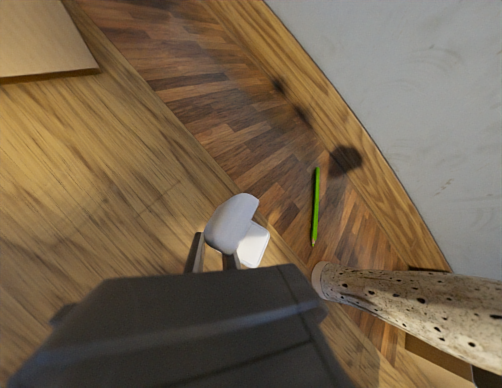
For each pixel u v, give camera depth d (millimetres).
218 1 254
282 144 239
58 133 108
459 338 69
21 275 80
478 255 237
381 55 177
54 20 89
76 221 101
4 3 72
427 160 213
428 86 167
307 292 53
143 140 140
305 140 278
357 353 191
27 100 104
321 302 53
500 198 180
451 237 252
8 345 71
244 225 88
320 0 179
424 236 282
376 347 211
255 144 210
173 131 158
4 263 78
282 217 194
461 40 132
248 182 185
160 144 147
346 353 182
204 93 194
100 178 115
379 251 296
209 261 138
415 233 292
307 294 53
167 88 169
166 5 213
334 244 229
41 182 96
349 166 306
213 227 87
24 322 76
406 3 139
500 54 122
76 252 96
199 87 193
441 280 86
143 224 121
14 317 74
